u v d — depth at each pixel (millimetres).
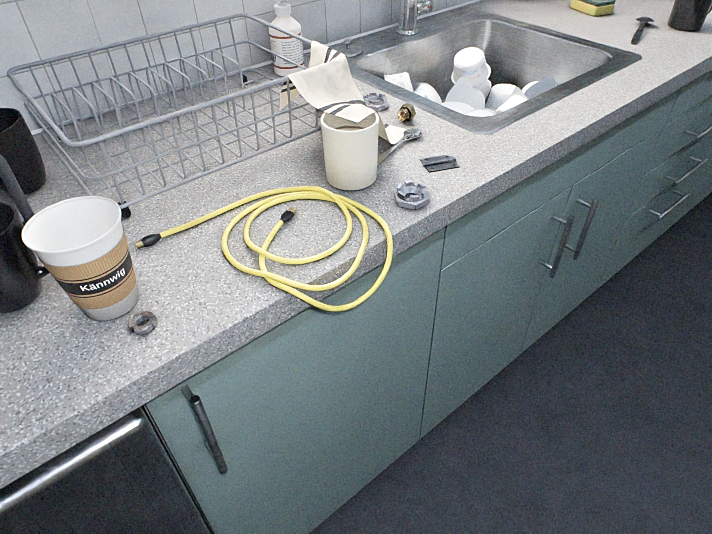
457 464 1363
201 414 579
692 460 1361
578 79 1004
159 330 539
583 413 1471
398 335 894
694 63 1062
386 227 650
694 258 1961
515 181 797
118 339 531
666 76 1014
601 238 1382
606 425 1442
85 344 526
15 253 523
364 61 1124
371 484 1327
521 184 905
